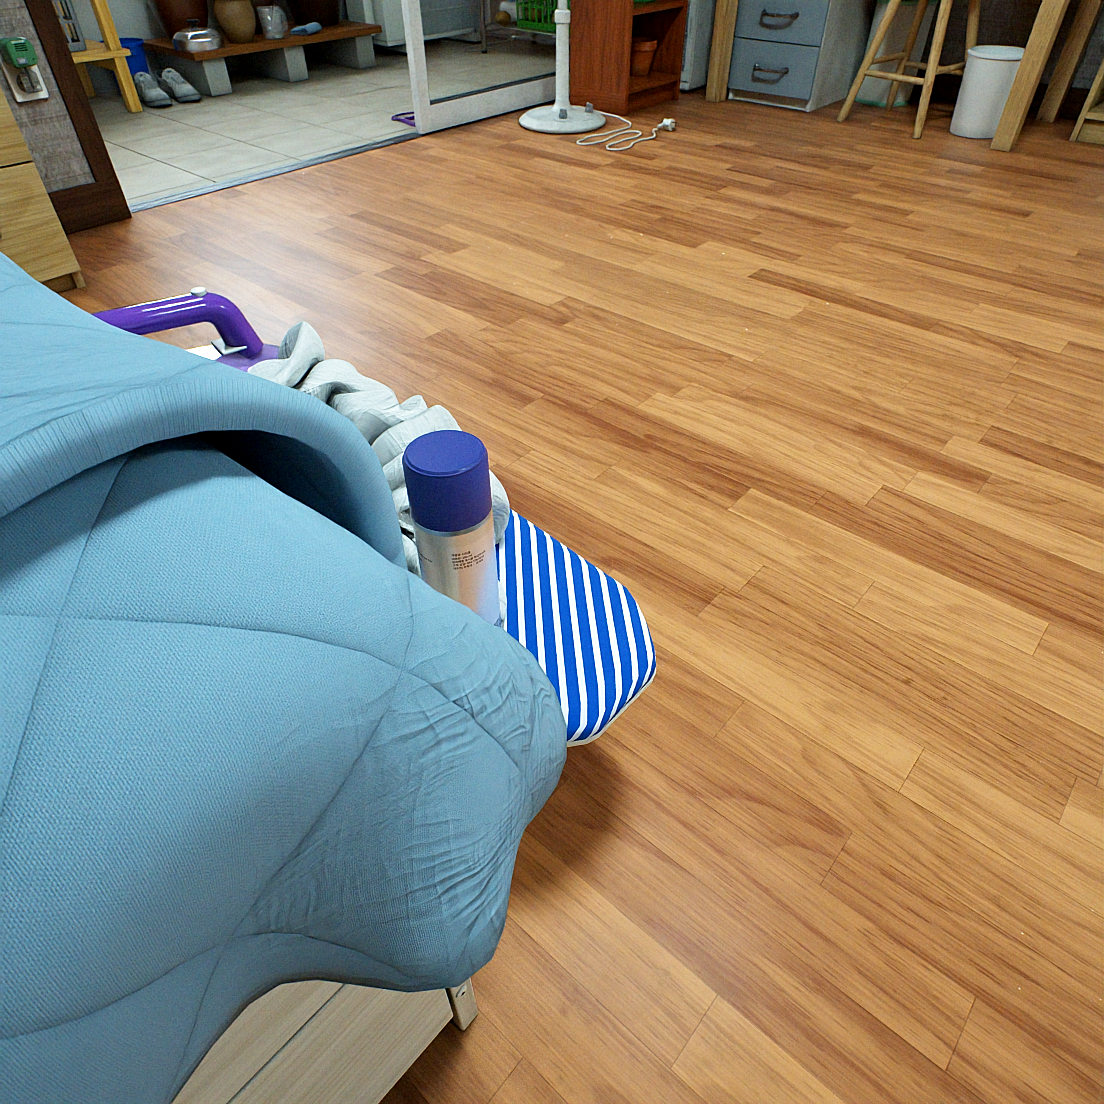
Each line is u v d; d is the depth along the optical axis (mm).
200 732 205
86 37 3017
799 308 1550
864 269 1701
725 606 921
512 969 616
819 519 1044
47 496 232
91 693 197
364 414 664
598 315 1529
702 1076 561
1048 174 2229
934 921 643
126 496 236
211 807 208
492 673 291
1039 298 1581
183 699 205
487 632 302
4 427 202
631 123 2705
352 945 277
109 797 193
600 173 2254
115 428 218
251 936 260
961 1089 554
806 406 1265
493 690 288
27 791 186
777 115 2785
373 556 264
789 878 671
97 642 204
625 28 2605
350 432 291
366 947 278
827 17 2625
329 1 3332
